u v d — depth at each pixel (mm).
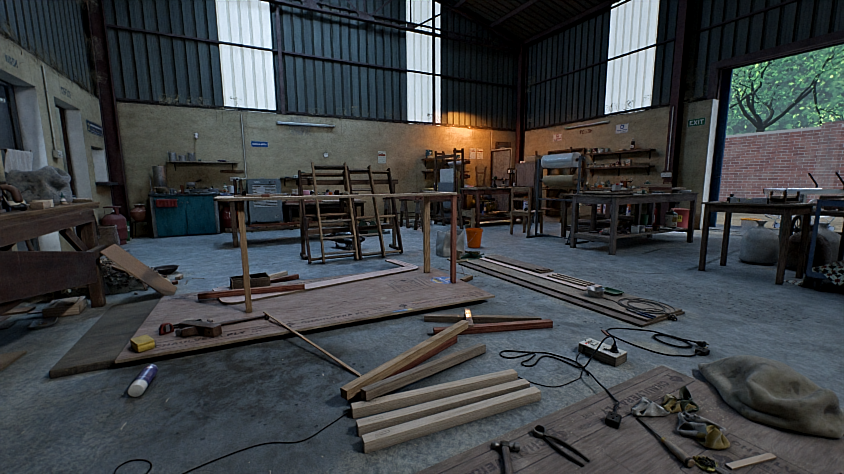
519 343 2208
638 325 2445
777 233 6557
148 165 6907
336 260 4617
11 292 1615
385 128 9042
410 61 9242
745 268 4010
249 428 1464
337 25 8302
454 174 8133
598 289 3021
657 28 7609
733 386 1582
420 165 9627
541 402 1618
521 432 1373
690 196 5501
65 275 2151
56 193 2668
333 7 8203
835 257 3883
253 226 6205
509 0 8942
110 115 6496
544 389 1719
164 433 1439
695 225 7153
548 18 9358
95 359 1955
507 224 8299
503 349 2131
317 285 3199
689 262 4325
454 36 9538
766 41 6106
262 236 6770
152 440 1400
